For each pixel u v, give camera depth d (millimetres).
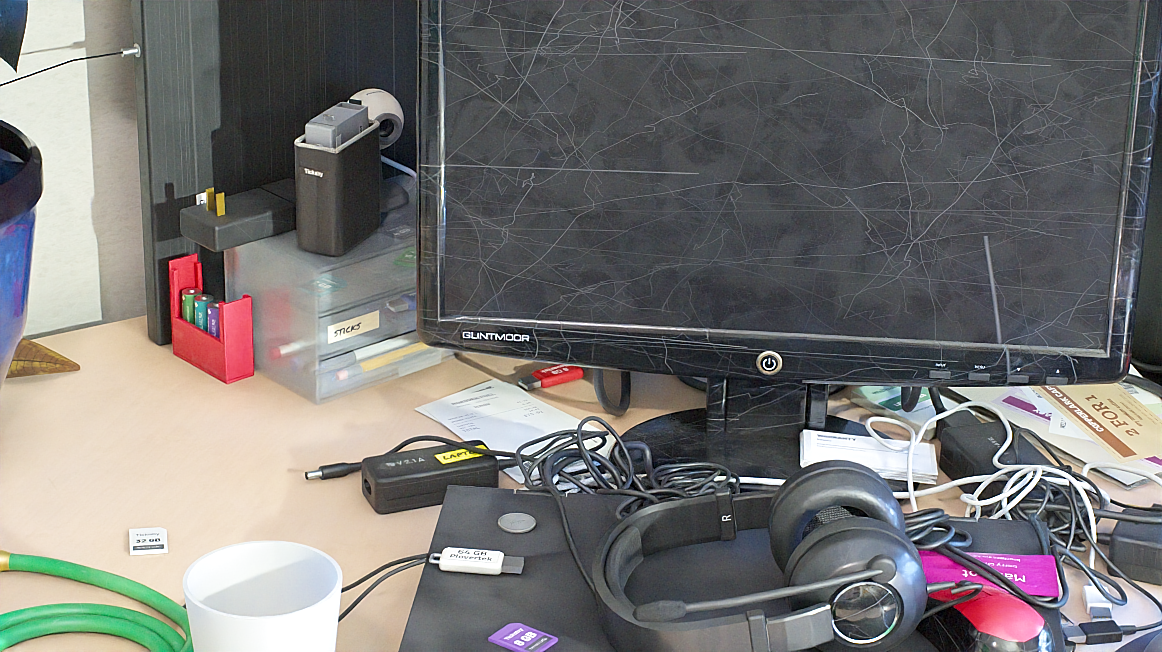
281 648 1402
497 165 1732
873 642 1461
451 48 1705
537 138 1723
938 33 1674
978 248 1726
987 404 1823
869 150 1707
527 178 1734
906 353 1755
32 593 1631
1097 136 1691
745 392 1807
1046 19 1665
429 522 1728
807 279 1744
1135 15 1659
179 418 1862
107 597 1629
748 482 1754
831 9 1674
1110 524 1746
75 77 1945
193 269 1946
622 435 1827
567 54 1700
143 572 1659
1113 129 1689
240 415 1868
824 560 1447
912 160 1707
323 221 1853
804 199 1723
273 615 1480
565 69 1704
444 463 1745
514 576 1563
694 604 1423
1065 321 1740
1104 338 1741
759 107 1702
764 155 1714
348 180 1850
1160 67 1670
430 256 1757
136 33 1880
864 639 1457
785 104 1700
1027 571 1566
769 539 1612
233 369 1914
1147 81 1672
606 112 1712
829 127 1704
